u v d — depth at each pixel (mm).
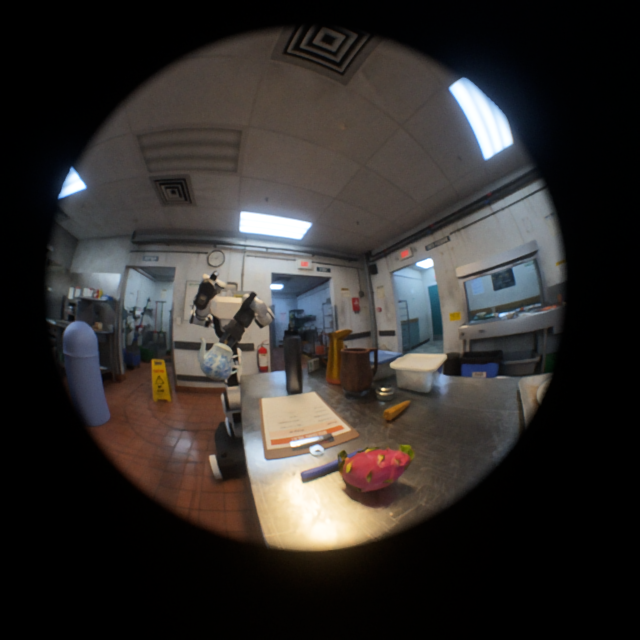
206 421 1137
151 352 2650
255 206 1899
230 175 1319
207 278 629
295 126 881
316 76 434
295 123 852
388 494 75
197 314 693
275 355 5264
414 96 421
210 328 2115
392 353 661
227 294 1072
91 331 538
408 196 1650
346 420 327
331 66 340
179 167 1003
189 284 2099
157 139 587
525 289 1058
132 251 1676
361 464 122
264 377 725
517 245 711
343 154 1176
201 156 984
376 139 953
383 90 465
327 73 403
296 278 5496
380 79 377
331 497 94
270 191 1663
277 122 827
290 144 1065
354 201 1886
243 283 2455
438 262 1955
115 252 1493
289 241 2944
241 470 539
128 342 2219
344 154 1176
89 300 1053
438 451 119
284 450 218
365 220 2308
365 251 3489
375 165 1265
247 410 386
